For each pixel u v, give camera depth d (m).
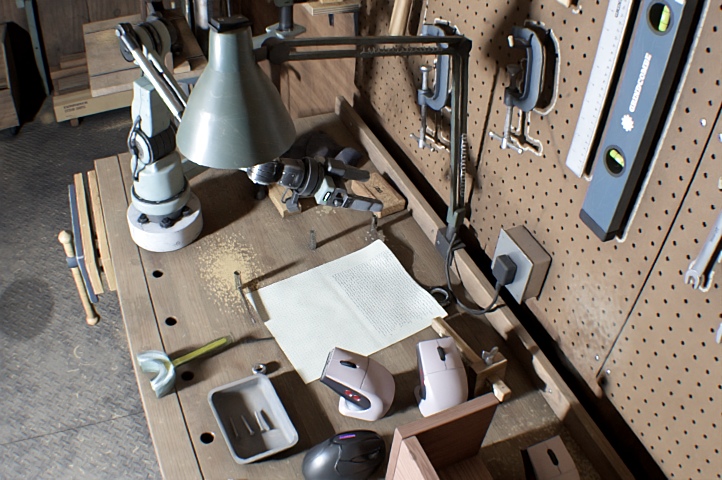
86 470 1.726
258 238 1.234
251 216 1.281
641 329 0.800
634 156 0.705
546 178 0.928
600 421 0.958
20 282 2.259
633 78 0.675
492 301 1.045
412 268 1.198
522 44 0.836
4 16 2.954
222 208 1.294
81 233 1.221
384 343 1.060
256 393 0.969
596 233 0.799
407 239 1.257
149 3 1.803
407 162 1.416
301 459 0.892
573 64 0.811
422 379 0.944
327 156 1.396
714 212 0.646
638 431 0.838
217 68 0.678
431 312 1.112
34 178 2.735
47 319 2.140
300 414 0.949
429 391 0.923
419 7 1.152
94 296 1.244
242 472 0.868
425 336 1.078
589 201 0.800
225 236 1.232
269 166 0.917
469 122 1.092
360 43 0.787
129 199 1.299
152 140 1.068
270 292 1.130
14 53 3.108
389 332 1.079
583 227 0.873
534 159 0.945
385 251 1.209
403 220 1.298
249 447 0.898
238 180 1.365
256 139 0.705
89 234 1.213
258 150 0.710
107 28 1.816
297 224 1.271
